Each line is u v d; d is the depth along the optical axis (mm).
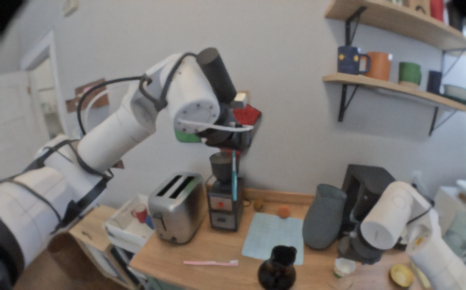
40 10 589
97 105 770
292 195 814
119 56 710
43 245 1245
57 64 799
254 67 634
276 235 652
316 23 500
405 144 602
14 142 947
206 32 601
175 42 640
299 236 638
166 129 846
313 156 743
